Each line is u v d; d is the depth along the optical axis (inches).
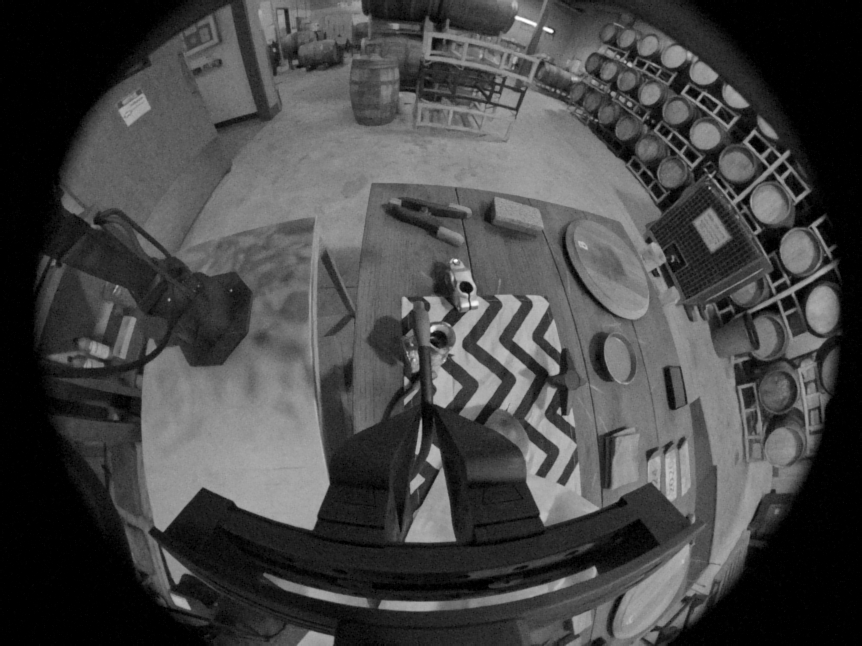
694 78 42.01
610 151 131.44
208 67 41.04
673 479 10.19
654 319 16.44
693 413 46.58
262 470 10.02
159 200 31.18
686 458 11.03
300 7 121.28
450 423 3.69
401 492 3.07
